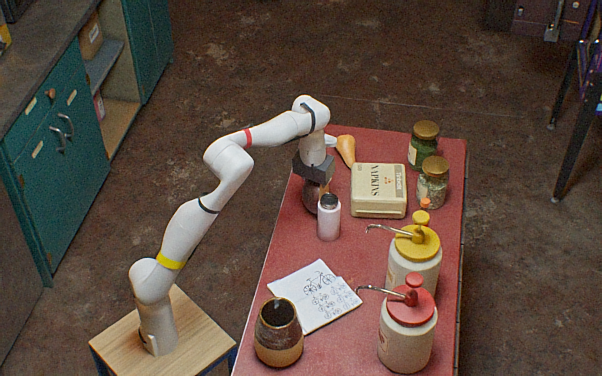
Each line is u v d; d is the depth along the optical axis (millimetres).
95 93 3800
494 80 4286
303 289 2104
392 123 4041
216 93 4249
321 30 4674
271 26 4714
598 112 3223
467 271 3327
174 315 2294
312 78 4333
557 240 3446
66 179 3238
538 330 3109
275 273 2155
